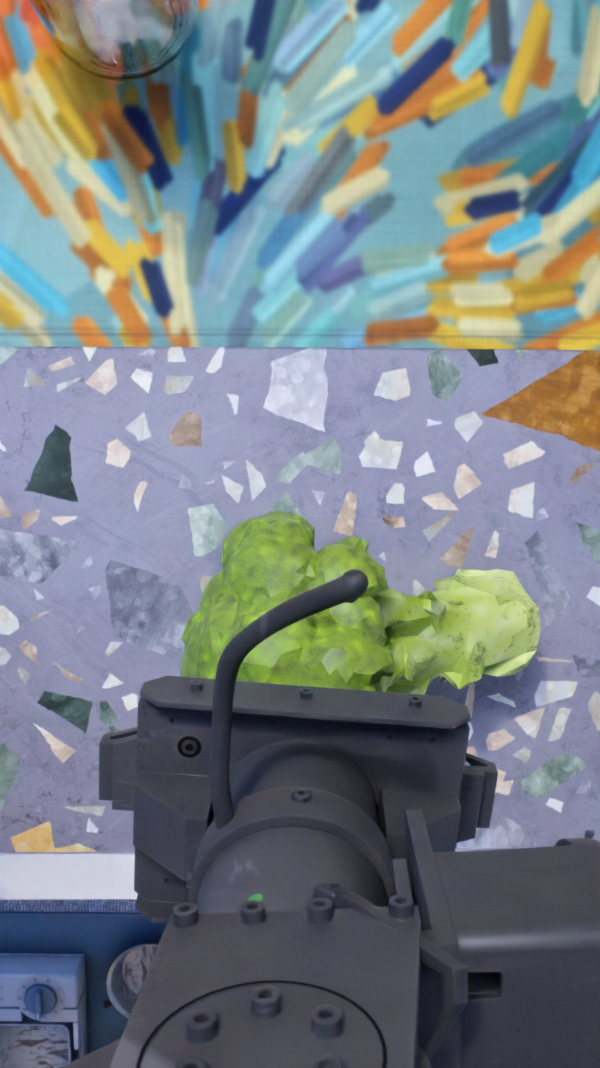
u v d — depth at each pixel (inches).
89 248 17.95
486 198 18.05
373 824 10.58
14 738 19.16
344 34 17.59
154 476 18.57
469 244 18.15
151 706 11.73
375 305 18.25
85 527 18.66
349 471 18.67
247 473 18.62
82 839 19.47
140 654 19.02
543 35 17.70
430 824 11.34
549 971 7.63
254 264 18.08
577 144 17.97
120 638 18.96
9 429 18.37
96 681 19.06
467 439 18.66
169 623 18.95
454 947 7.48
